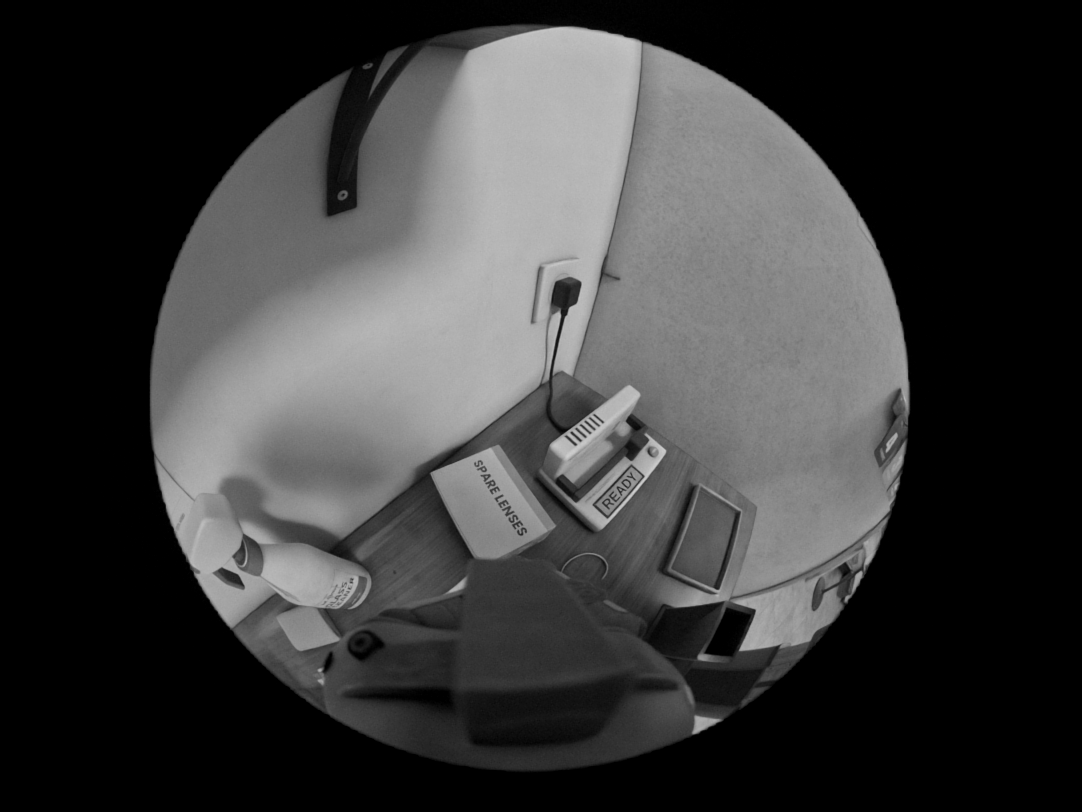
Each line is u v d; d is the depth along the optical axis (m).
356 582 0.184
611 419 0.337
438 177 0.127
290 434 0.143
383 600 0.208
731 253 0.250
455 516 0.245
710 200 0.219
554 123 0.141
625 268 0.392
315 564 0.129
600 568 0.278
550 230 0.259
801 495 0.292
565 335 0.460
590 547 0.299
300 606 0.140
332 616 0.161
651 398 0.502
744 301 0.276
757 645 0.412
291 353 0.120
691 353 0.393
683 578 0.248
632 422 0.406
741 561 0.262
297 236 0.080
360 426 0.210
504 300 0.280
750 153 0.104
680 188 0.239
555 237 0.274
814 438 0.247
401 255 0.154
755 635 0.494
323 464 0.187
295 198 0.060
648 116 0.165
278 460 0.137
